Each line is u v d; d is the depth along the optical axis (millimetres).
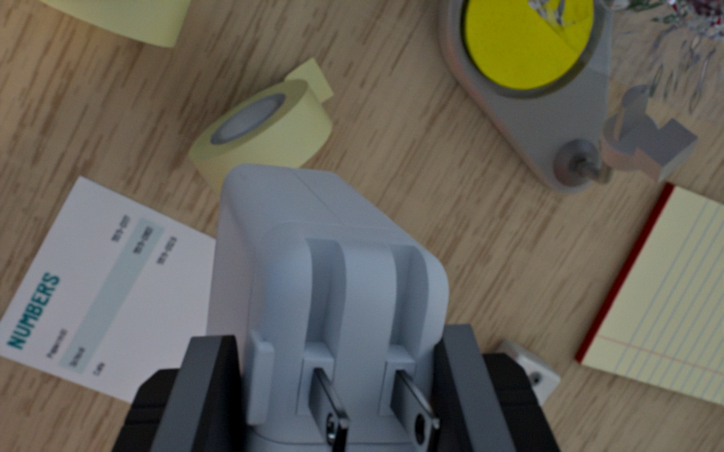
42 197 333
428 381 123
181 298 363
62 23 311
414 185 373
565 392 439
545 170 371
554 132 365
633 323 425
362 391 119
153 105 331
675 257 417
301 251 116
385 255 119
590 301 421
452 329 126
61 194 334
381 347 118
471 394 108
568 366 433
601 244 410
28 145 324
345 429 101
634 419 459
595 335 422
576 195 396
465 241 390
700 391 455
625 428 460
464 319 406
